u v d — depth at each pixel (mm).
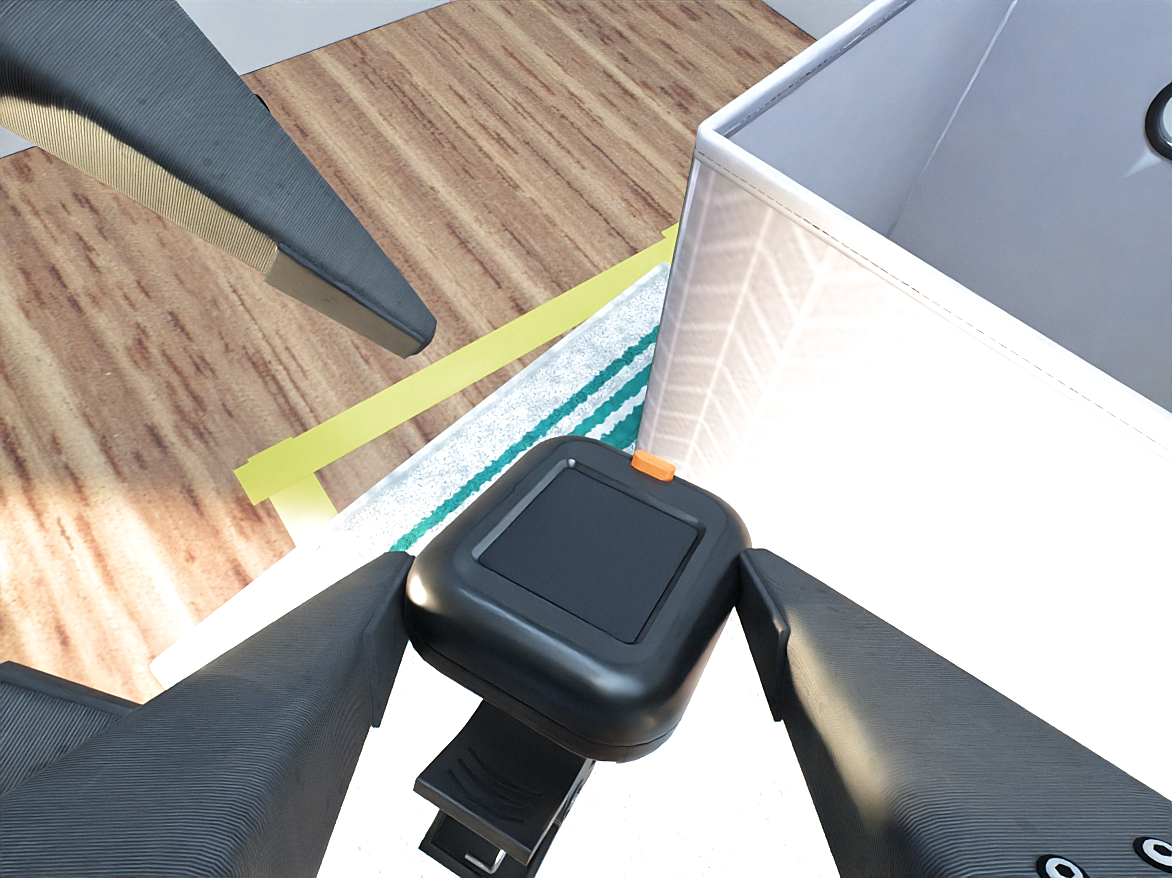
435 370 505
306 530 443
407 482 458
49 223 555
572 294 545
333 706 84
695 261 270
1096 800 65
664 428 365
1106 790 66
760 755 388
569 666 97
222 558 432
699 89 674
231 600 416
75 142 110
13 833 61
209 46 114
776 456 310
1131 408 186
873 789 70
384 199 585
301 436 475
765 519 350
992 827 62
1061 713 283
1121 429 191
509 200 591
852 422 263
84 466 457
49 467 456
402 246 561
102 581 422
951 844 60
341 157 606
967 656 303
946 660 88
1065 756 71
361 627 97
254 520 445
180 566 429
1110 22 370
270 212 115
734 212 240
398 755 380
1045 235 456
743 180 228
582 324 527
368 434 478
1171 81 367
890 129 373
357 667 93
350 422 482
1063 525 225
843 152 340
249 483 456
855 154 357
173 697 80
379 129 626
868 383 245
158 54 109
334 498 454
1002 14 393
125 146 107
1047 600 250
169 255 545
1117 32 370
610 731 97
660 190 605
